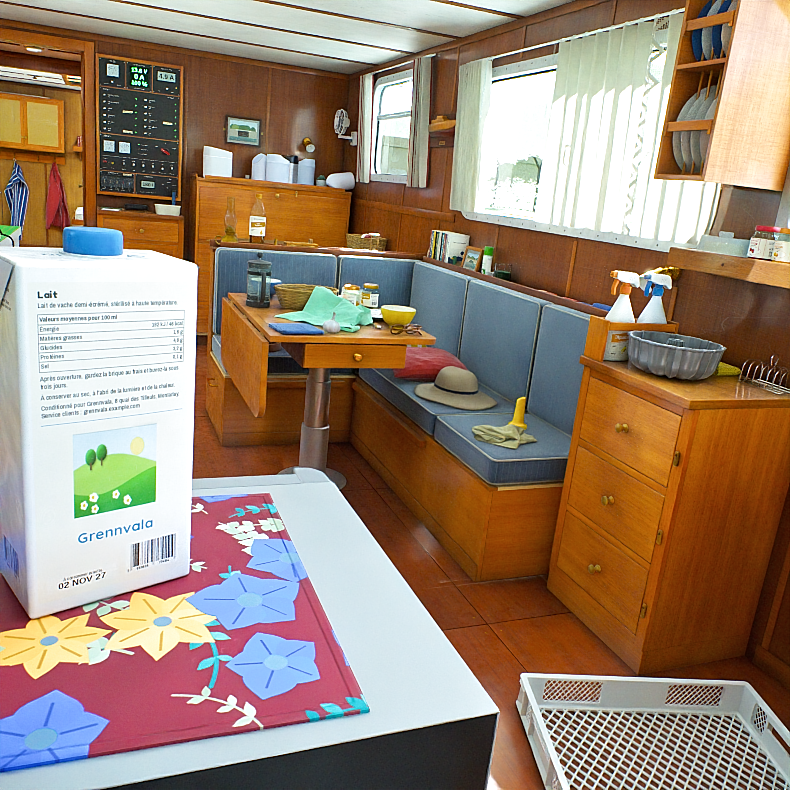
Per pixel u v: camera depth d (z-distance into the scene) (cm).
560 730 179.6
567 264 301.0
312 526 52.8
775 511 206.2
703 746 180.0
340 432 363.4
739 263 200.6
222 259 357.4
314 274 375.6
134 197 527.3
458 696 36.5
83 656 36.3
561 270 304.9
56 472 37.2
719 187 221.7
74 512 38.3
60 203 944.2
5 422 37.6
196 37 465.8
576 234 294.4
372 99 501.9
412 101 428.4
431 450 277.6
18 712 32.3
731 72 188.7
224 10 378.9
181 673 35.8
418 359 318.3
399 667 38.3
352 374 359.9
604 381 217.0
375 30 389.6
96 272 35.9
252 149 546.7
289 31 412.9
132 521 40.7
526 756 170.8
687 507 193.2
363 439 348.9
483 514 240.5
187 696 34.3
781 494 205.1
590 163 282.8
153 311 38.3
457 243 376.3
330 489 59.5
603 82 274.0
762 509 204.0
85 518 38.8
